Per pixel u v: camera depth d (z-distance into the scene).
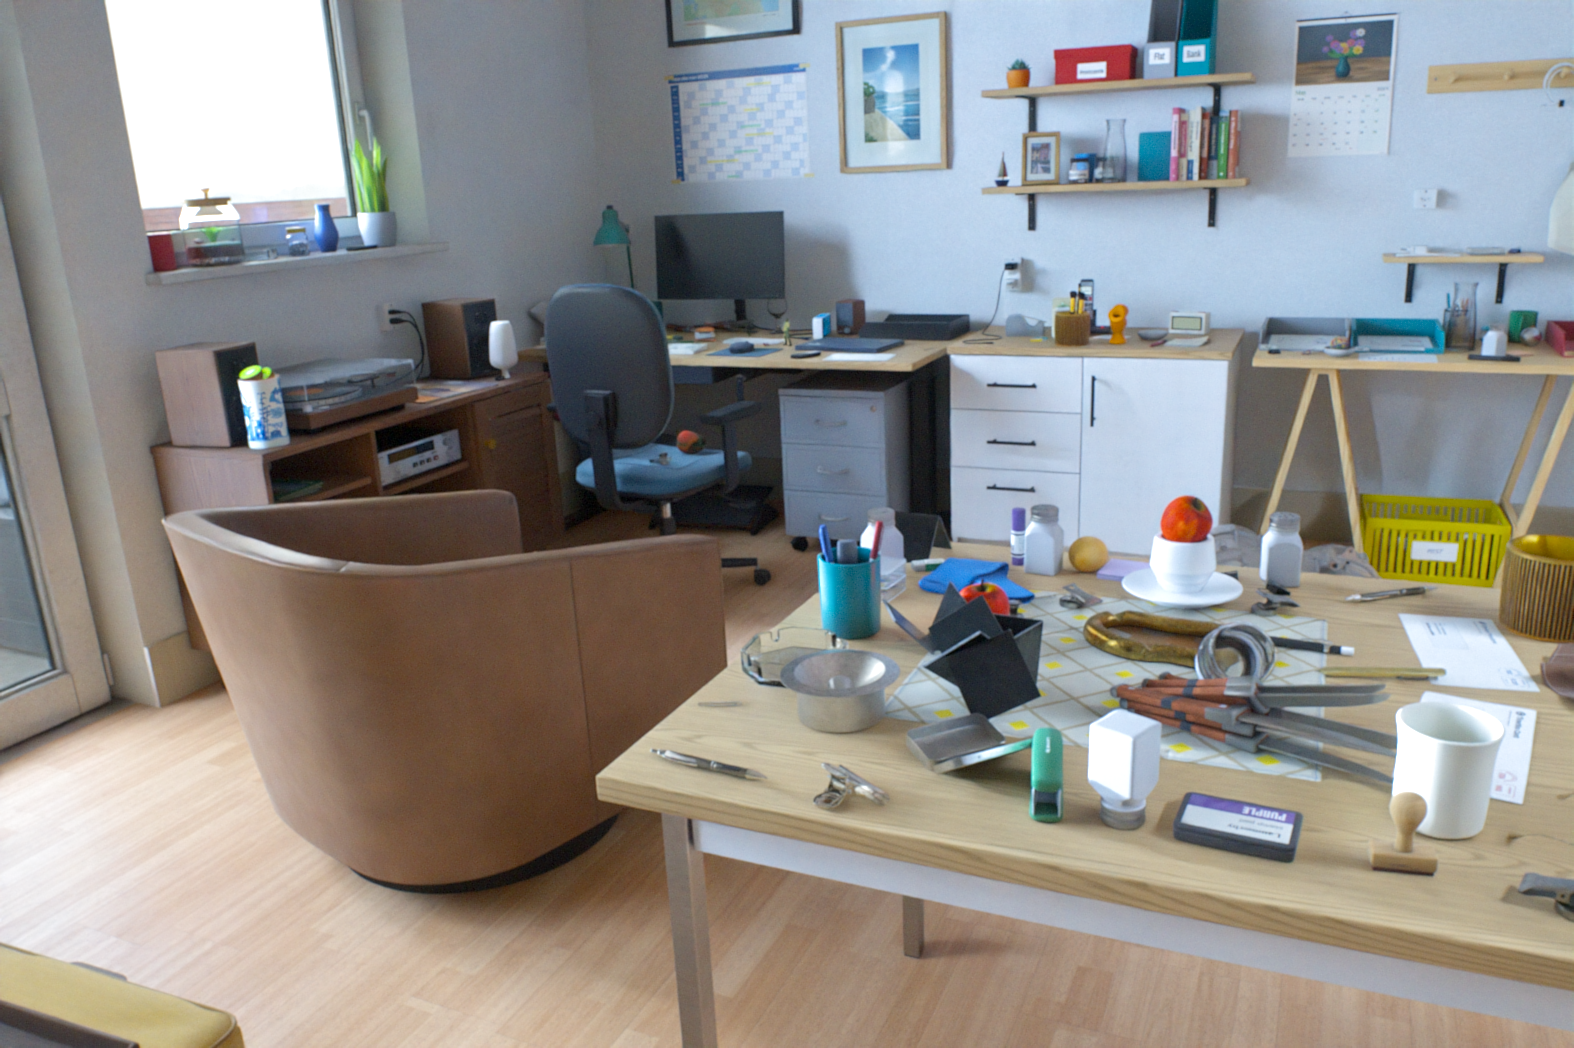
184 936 2.190
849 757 1.199
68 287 2.890
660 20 4.623
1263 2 3.748
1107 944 2.050
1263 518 4.083
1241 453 4.169
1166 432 3.713
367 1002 1.990
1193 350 3.617
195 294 3.225
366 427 3.243
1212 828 1.007
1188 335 3.928
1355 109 3.721
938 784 1.137
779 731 1.262
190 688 3.295
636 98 4.760
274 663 2.044
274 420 2.990
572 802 2.261
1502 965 0.862
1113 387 3.743
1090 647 1.438
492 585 2.042
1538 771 1.099
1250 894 0.941
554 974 2.043
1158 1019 1.861
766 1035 1.873
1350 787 1.091
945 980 1.981
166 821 2.609
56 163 2.834
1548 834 0.997
